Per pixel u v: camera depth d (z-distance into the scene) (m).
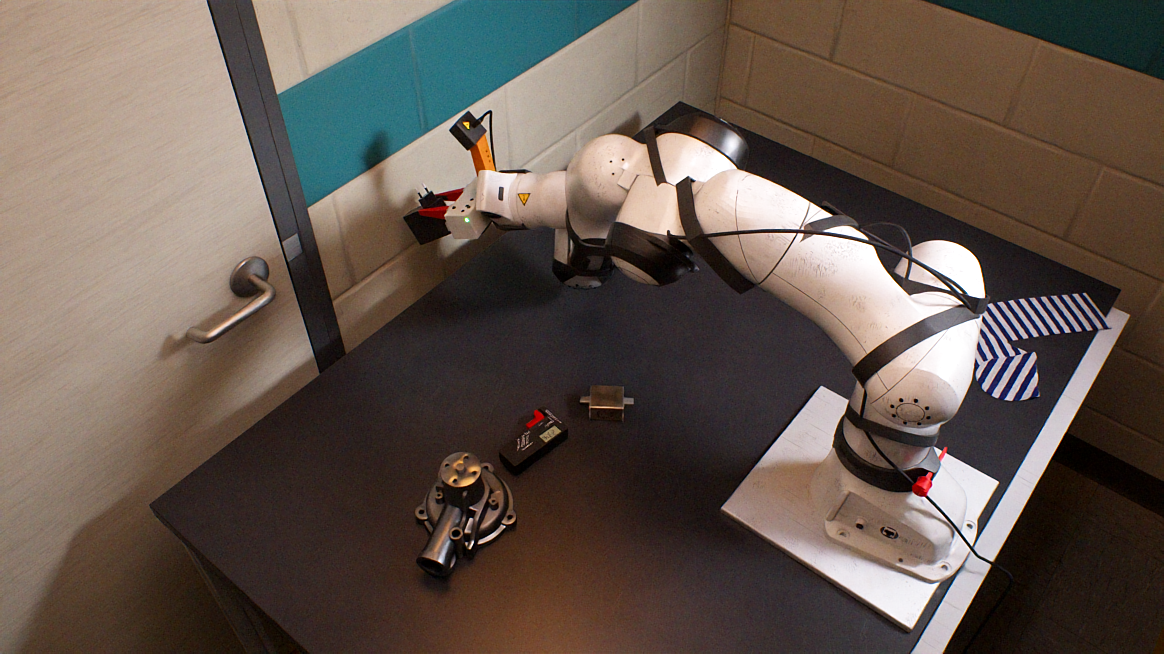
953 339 0.981
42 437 1.238
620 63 1.956
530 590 1.214
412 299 1.767
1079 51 1.770
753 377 1.465
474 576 1.227
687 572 1.232
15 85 0.999
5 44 0.972
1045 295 1.592
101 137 1.106
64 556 1.365
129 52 1.084
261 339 1.479
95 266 1.181
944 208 2.154
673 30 2.064
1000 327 1.537
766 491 1.305
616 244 1.096
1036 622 2.057
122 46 1.073
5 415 1.178
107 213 1.159
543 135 1.856
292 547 1.257
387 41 1.412
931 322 0.981
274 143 1.317
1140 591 2.108
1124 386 2.116
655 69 2.082
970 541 1.240
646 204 1.086
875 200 1.768
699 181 1.073
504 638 1.169
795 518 1.275
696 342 1.516
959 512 1.207
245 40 1.201
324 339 1.600
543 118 1.829
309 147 1.387
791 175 1.821
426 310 1.565
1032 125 1.908
